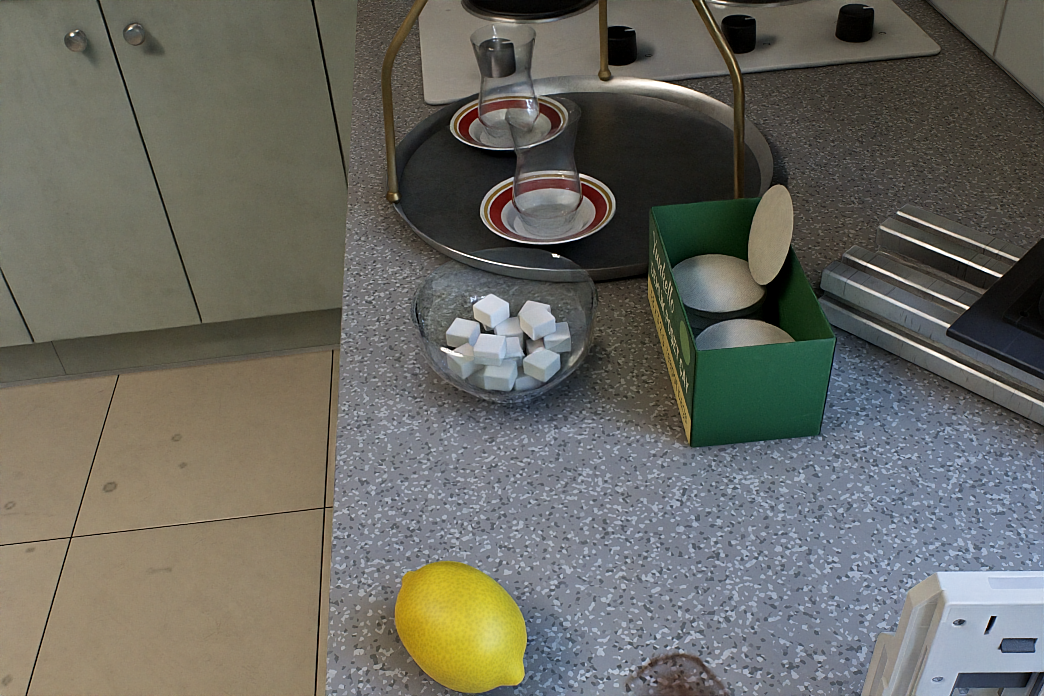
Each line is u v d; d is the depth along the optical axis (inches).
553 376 26.11
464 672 18.14
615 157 34.13
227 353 83.58
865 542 21.44
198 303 77.07
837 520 21.95
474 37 42.31
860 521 21.88
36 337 77.41
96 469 75.30
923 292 25.44
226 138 68.82
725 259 26.89
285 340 83.38
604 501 22.78
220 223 72.92
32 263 73.28
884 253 28.22
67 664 62.32
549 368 24.74
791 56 39.14
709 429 23.51
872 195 31.71
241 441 76.68
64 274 74.16
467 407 25.42
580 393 25.55
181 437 77.41
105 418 79.67
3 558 69.17
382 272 30.11
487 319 25.77
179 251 74.45
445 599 18.42
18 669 62.21
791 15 42.17
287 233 74.05
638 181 32.86
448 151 35.14
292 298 77.71
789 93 37.29
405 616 18.67
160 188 70.64
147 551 68.95
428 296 29.06
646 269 28.99
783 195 24.88
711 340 24.34
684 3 43.79
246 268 75.56
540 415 25.04
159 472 74.68
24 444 77.84
